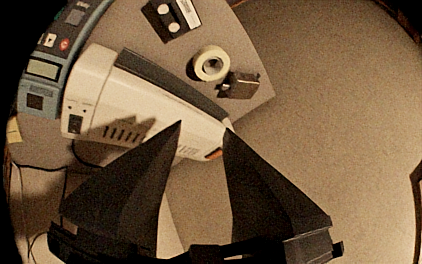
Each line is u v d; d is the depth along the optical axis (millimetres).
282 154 329
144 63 118
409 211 130
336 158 266
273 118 346
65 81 55
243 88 232
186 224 453
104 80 84
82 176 245
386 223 175
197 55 158
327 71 275
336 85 265
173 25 96
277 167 333
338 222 249
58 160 148
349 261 213
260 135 359
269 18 366
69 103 63
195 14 93
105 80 85
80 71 54
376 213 198
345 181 252
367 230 205
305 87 308
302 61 310
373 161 216
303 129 308
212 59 182
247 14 420
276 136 339
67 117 72
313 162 293
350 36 215
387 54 140
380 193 199
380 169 204
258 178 59
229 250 60
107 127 128
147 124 165
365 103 225
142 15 73
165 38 120
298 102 316
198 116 218
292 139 320
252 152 75
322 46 276
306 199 52
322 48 276
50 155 118
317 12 263
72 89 57
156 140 58
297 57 317
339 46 246
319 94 290
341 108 261
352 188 241
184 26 104
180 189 476
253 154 73
